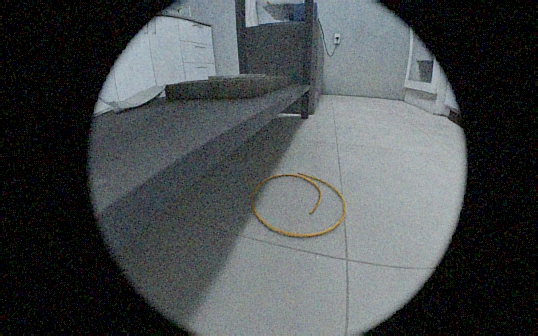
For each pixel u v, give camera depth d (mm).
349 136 670
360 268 209
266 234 264
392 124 847
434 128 815
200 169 128
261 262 223
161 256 223
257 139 648
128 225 75
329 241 251
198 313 162
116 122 218
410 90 1572
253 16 1734
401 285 181
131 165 98
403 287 178
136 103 360
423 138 663
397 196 337
